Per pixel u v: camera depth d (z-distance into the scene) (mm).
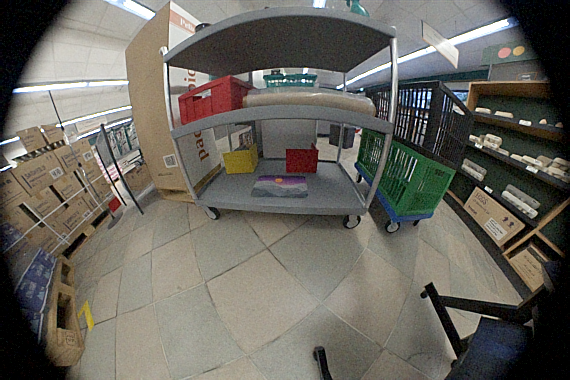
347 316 250
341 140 774
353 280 366
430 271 248
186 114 349
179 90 372
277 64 471
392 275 329
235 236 569
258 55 341
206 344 146
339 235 560
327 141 2186
